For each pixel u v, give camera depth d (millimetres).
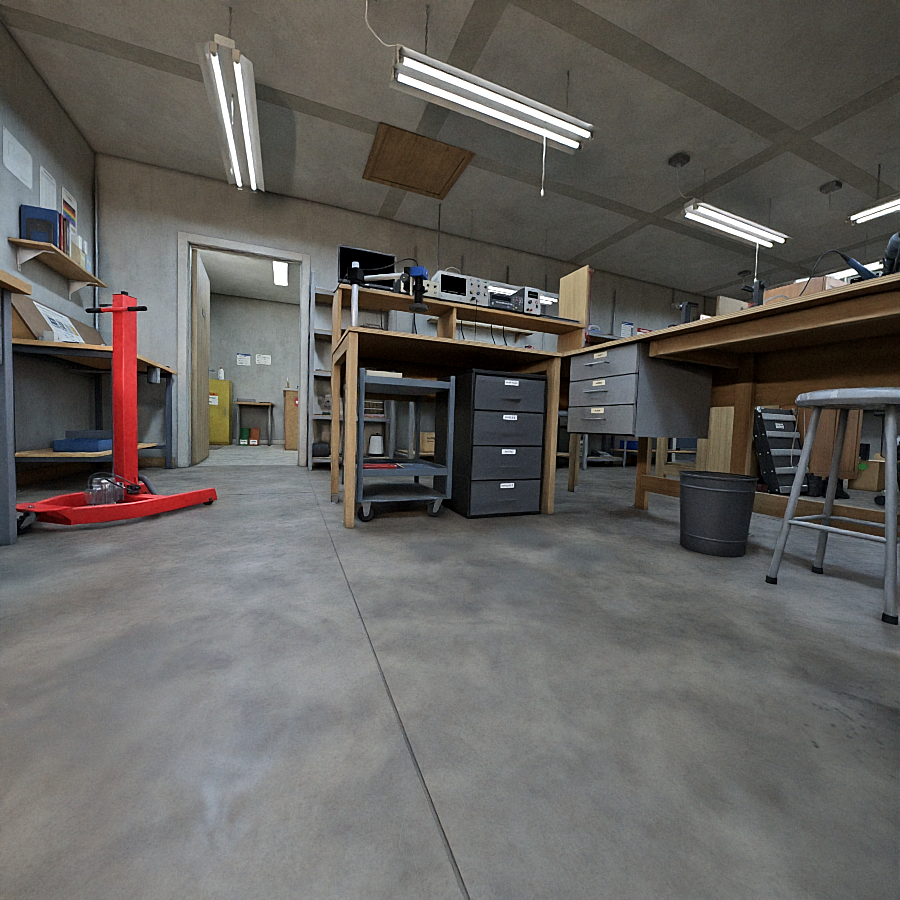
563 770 518
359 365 2296
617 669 746
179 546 1368
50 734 541
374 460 2306
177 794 464
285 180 3486
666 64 2242
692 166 3108
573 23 2033
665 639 860
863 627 936
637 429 1663
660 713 630
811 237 4122
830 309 1076
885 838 434
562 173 3266
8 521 1301
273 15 2040
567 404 2892
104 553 1268
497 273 4640
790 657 800
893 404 1000
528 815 455
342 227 3939
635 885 385
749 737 583
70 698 613
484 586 1120
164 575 1112
